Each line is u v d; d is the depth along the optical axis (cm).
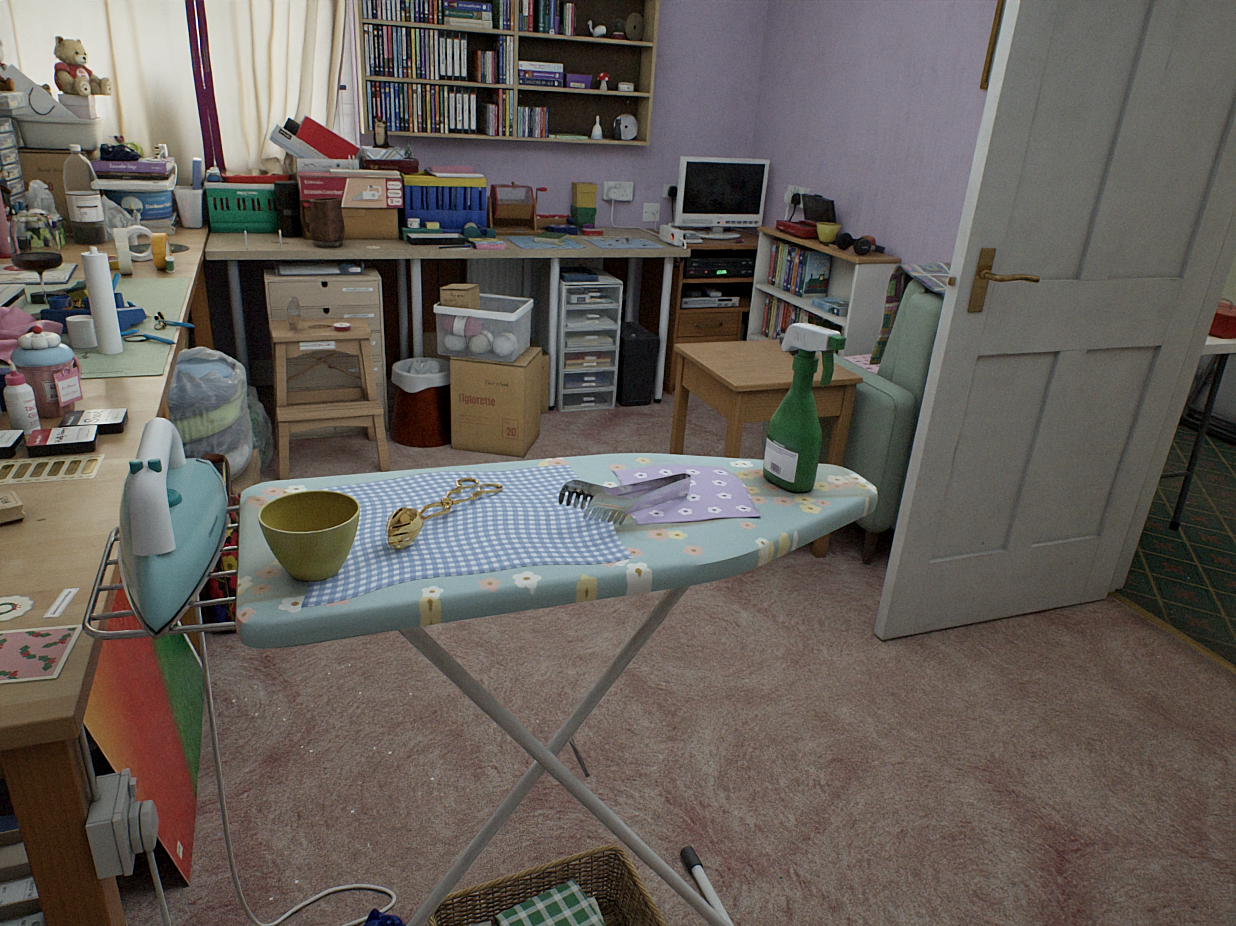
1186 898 170.5
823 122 388.3
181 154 354.7
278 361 311.3
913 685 227.7
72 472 141.8
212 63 345.1
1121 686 232.7
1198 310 236.3
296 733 197.7
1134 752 208.8
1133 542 273.8
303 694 210.1
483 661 226.2
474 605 92.5
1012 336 217.0
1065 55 192.1
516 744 198.7
